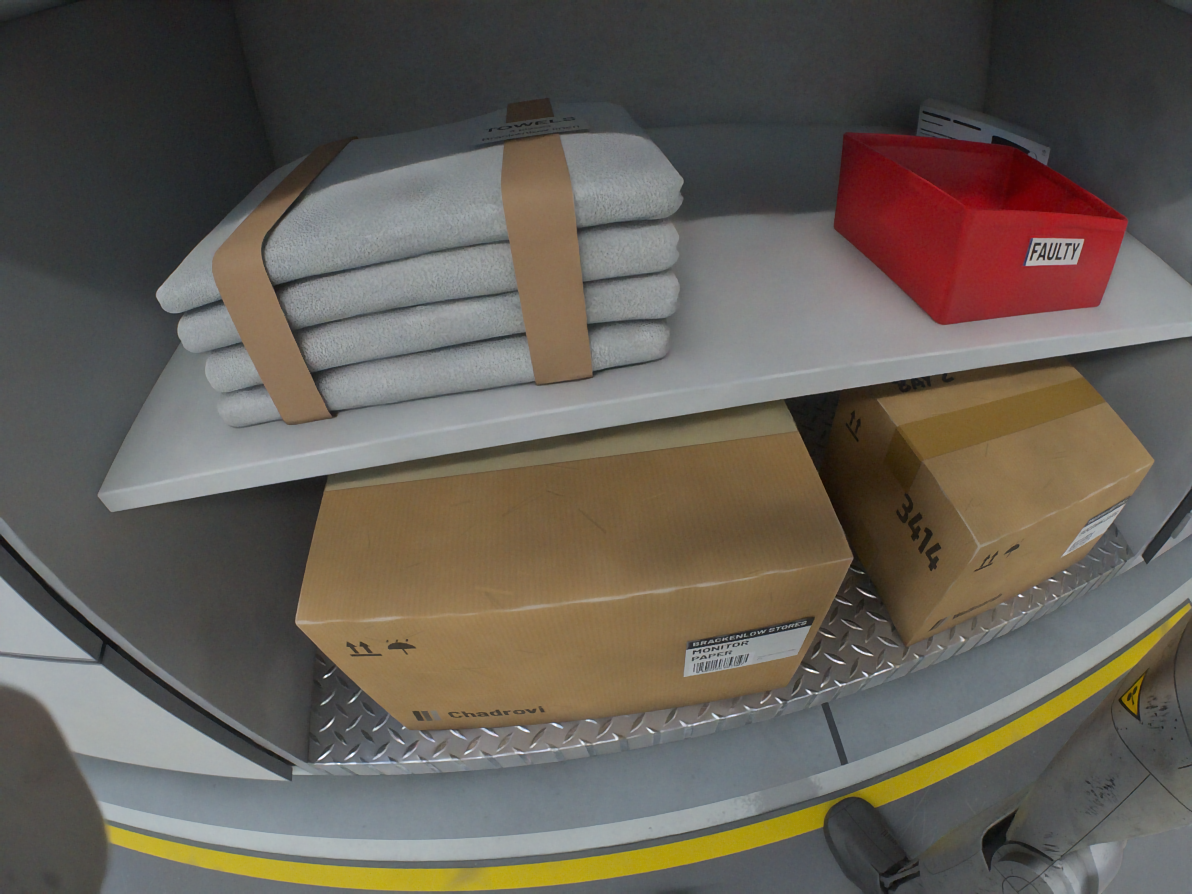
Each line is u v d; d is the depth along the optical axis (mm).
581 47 625
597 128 318
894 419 524
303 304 272
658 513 411
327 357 297
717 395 325
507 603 370
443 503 435
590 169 257
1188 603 595
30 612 237
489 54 615
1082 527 477
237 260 245
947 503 452
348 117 637
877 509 580
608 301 299
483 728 541
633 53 638
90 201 297
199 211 470
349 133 653
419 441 316
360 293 273
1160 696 131
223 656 425
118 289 343
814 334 347
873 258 406
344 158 345
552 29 603
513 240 261
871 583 615
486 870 541
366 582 388
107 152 309
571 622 384
